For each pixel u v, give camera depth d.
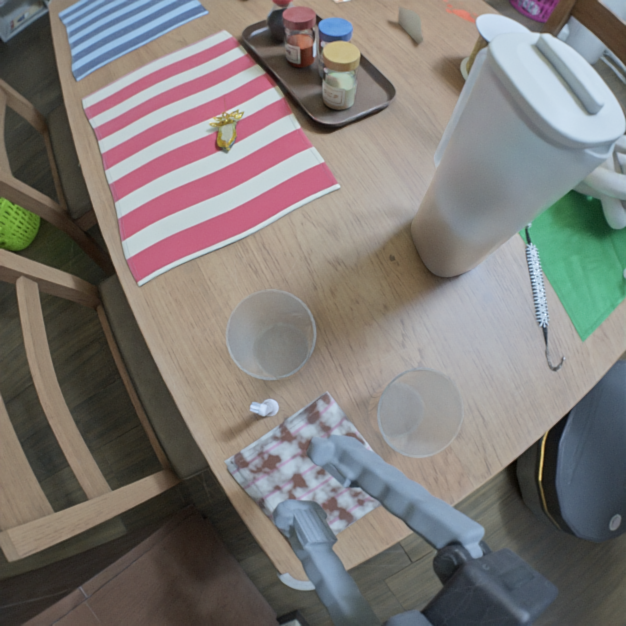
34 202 0.638
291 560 0.372
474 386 0.410
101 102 0.500
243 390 0.413
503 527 0.998
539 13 1.499
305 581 0.366
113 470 1.048
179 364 0.419
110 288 0.714
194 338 0.425
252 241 0.447
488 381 0.411
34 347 0.485
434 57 0.513
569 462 0.793
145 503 1.028
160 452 0.683
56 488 1.029
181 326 0.427
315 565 0.216
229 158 0.469
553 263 0.439
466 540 0.153
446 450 0.396
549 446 0.850
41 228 1.223
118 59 0.527
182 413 0.408
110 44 0.537
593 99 0.157
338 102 0.461
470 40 0.527
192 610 0.601
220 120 0.471
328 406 0.393
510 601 0.112
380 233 0.448
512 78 0.174
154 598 0.528
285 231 0.449
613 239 0.447
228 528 1.016
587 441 0.802
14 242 1.113
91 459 0.485
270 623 0.847
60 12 0.585
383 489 0.201
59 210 0.723
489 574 0.129
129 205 0.457
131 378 0.684
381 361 0.418
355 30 0.526
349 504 0.377
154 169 0.469
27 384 1.102
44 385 0.473
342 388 0.412
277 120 0.478
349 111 0.481
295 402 0.410
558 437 0.823
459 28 0.534
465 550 0.151
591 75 0.174
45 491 1.025
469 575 0.131
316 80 0.495
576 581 0.929
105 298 0.711
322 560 0.219
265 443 0.393
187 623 0.552
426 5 0.548
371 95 0.488
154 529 0.756
